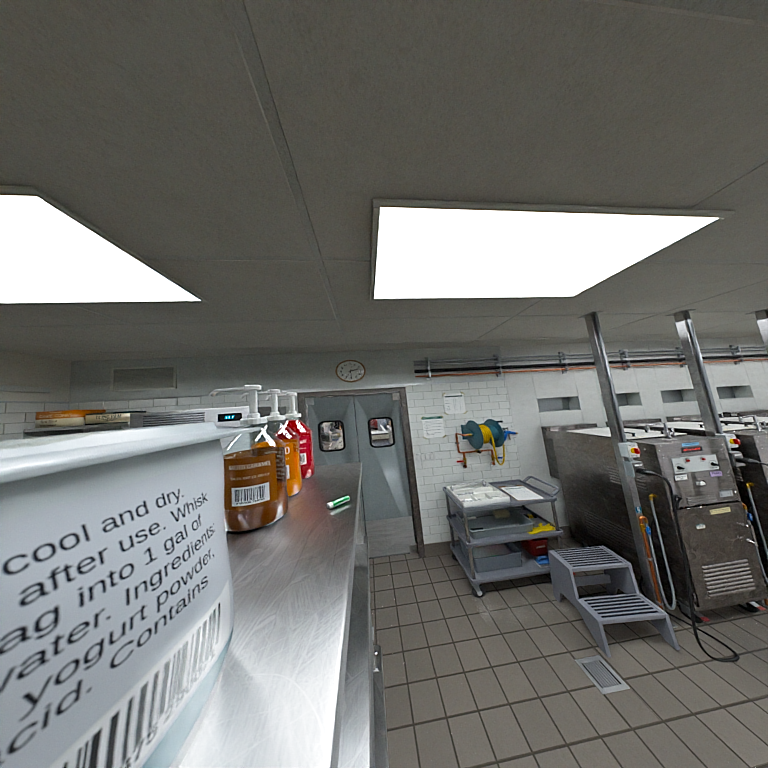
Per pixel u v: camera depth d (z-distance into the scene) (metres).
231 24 0.335
